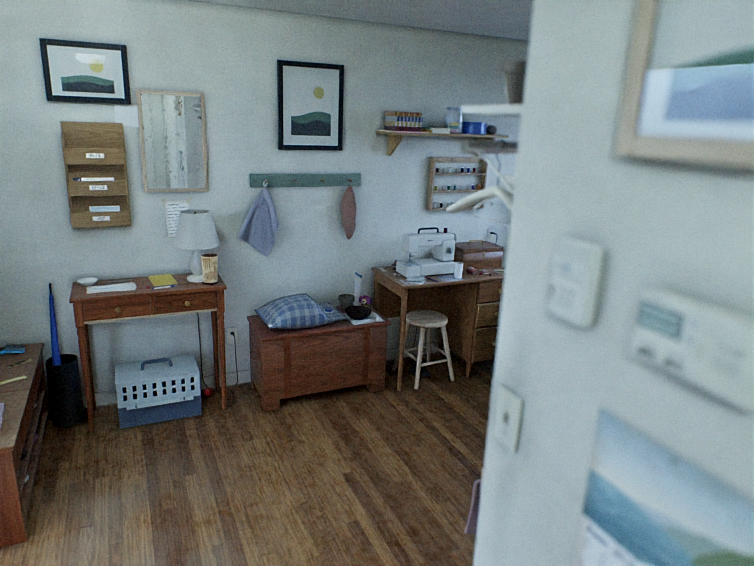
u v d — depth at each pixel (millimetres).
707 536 721
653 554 800
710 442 711
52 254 3077
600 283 854
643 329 756
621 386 833
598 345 868
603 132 825
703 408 715
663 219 746
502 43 3895
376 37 3509
